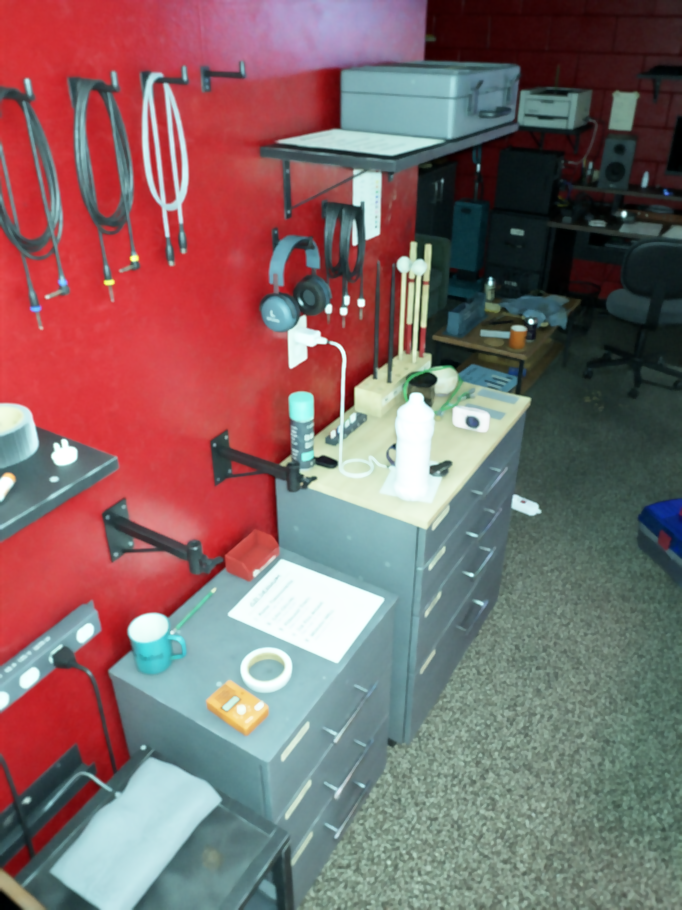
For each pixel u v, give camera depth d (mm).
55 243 1039
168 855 1192
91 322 1209
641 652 2415
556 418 3808
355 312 1986
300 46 1479
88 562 1356
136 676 1461
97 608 1412
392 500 1697
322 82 1576
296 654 1512
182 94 1244
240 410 1645
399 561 1733
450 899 1739
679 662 2378
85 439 1267
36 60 1000
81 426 1251
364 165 1351
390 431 1975
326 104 1611
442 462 1808
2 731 1283
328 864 1810
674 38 4290
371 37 1692
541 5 4576
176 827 1219
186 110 1262
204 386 1511
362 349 2081
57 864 1169
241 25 1320
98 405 1272
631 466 3407
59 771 1439
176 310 1377
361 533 1759
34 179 1047
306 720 1394
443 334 3693
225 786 1434
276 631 1566
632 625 2522
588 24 4488
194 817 1244
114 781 1339
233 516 1738
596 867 1804
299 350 1779
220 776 1426
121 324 1267
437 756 2076
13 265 1056
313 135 1547
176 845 1208
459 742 2116
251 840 1244
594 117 4701
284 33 1427
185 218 1331
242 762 1352
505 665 2366
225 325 1516
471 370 3951
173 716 1418
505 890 1757
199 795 1268
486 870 1798
